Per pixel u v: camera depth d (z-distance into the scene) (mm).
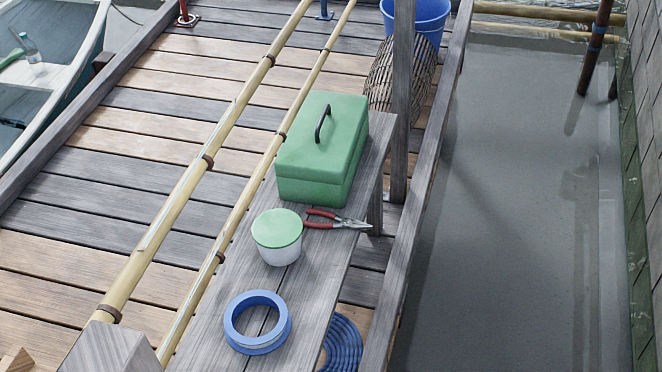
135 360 466
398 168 1949
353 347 1685
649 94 2742
